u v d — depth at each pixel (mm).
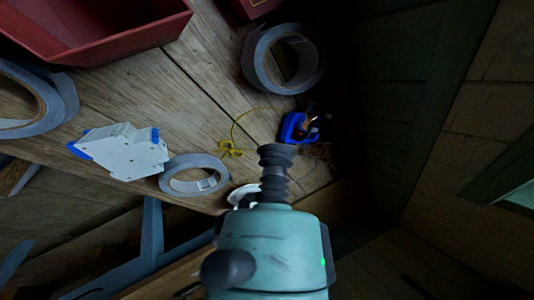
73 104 187
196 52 215
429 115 284
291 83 279
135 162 208
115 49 134
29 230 1109
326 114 322
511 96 199
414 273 813
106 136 182
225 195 426
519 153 228
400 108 320
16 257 1037
